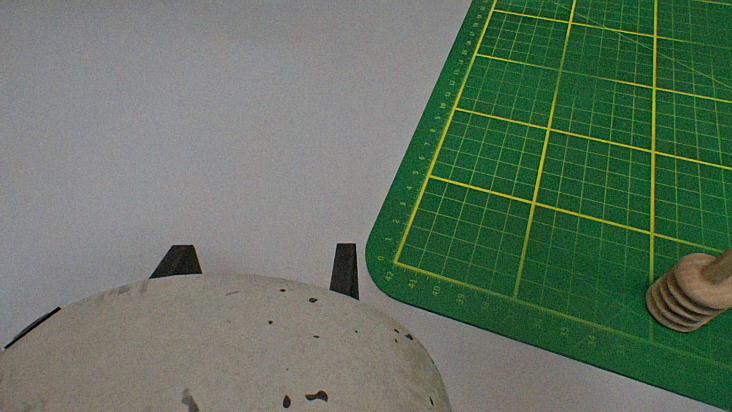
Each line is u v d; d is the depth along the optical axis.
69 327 0.058
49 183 0.221
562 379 0.160
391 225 0.198
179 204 0.211
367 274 0.187
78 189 0.218
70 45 0.289
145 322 0.056
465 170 0.215
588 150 0.220
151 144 0.235
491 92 0.248
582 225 0.195
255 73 0.267
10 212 0.211
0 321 0.179
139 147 0.234
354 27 0.292
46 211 0.211
